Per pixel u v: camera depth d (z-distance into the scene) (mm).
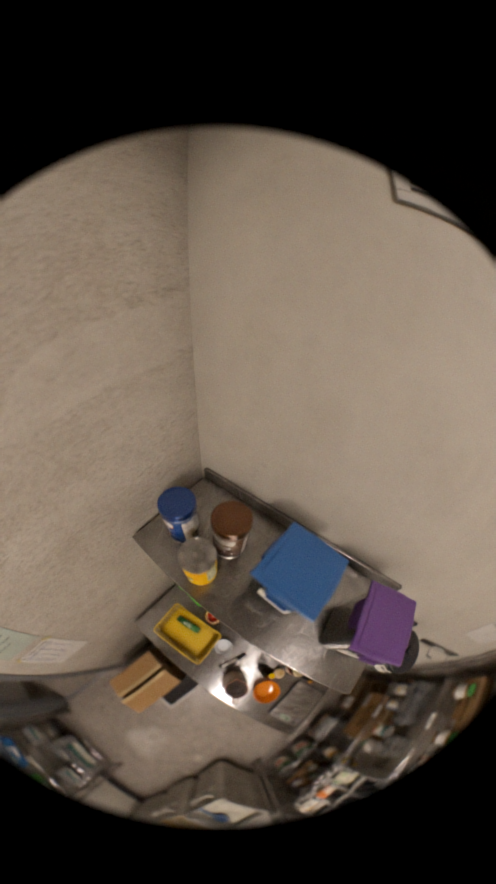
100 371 259
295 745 437
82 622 485
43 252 69
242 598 382
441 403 136
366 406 228
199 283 259
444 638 211
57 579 350
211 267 223
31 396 188
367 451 263
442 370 114
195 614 820
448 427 141
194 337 356
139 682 648
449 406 128
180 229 166
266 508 516
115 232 113
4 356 125
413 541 258
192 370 413
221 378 383
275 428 371
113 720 654
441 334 88
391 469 244
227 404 417
